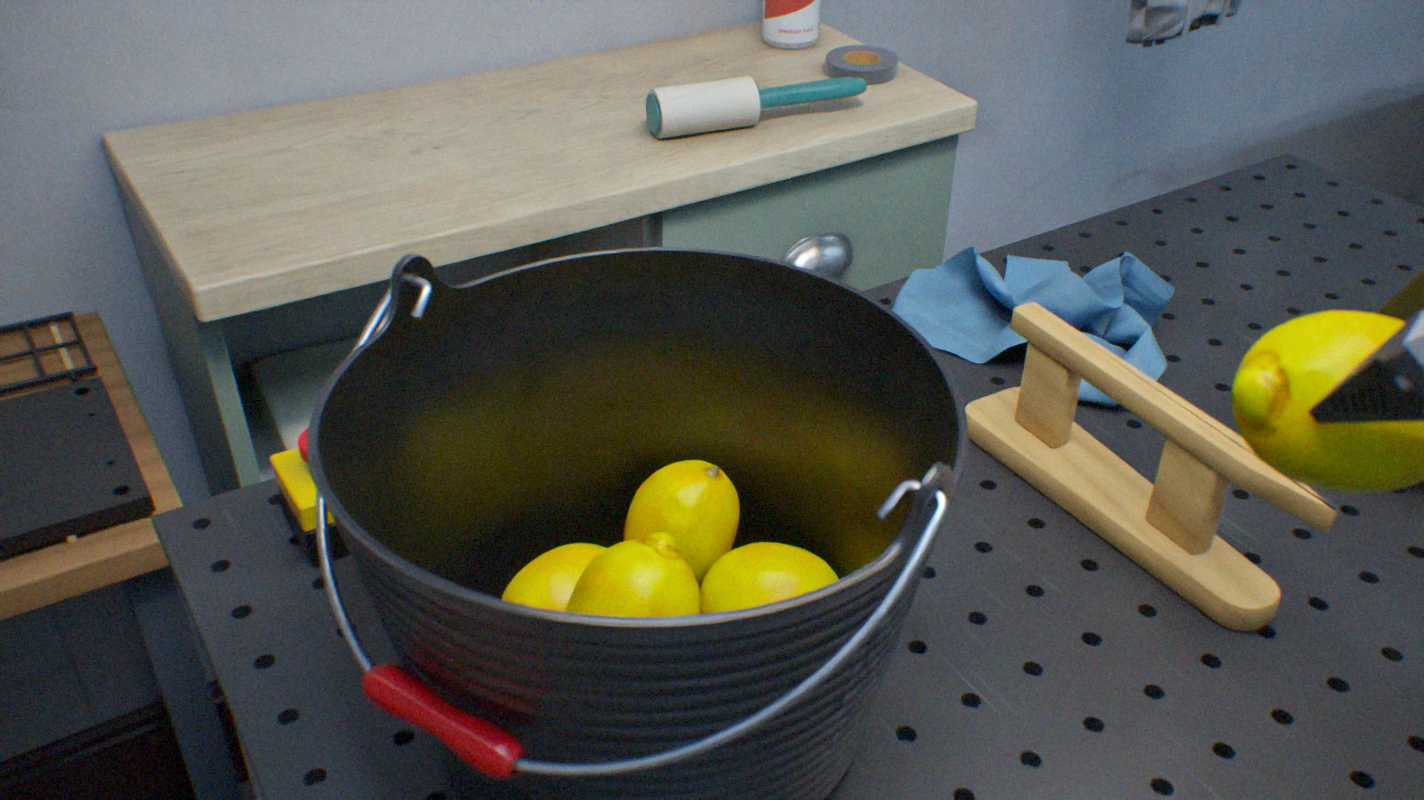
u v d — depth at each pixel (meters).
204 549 0.897
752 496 0.850
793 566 0.776
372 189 1.162
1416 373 0.432
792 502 0.833
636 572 0.709
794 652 0.569
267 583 0.869
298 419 1.267
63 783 1.581
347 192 1.155
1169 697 0.800
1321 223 1.331
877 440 0.757
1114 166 2.078
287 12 1.279
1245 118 2.197
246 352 1.420
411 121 1.289
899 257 1.434
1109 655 0.827
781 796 0.665
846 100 1.359
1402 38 2.318
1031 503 0.951
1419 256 1.274
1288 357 0.509
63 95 1.216
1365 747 0.773
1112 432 1.027
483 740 0.588
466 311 0.763
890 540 0.747
